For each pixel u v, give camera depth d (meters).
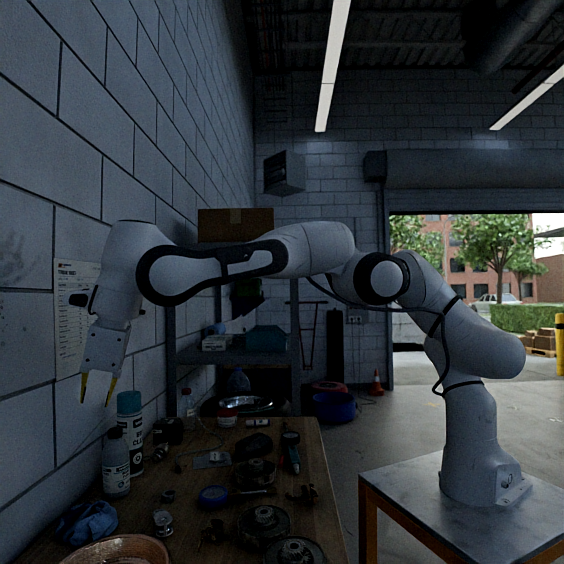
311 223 0.686
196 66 1.996
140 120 1.225
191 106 1.890
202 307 2.083
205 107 2.218
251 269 0.591
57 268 0.770
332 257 0.676
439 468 0.902
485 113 5.250
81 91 0.862
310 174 5.288
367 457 2.925
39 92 0.709
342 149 5.289
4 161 0.619
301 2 4.076
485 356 0.699
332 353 4.938
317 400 4.156
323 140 5.301
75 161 0.841
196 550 0.631
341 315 4.960
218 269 0.568
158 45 1.397
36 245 0.705
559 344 5.563
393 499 0.767
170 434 1.122
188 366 1.771
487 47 3.726
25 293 0.672
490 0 3.993
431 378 5.725
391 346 5.071
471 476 0.742
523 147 5.215
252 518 0.685
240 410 1.600
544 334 7.421
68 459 0.798
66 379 0.794
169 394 1.440
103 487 0.805
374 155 4.930
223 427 1.277
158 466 0.970
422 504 0.743
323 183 5.277
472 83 5.273
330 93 4.194
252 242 0.599
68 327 0.806
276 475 0.915
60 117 0.781
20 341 0.655
